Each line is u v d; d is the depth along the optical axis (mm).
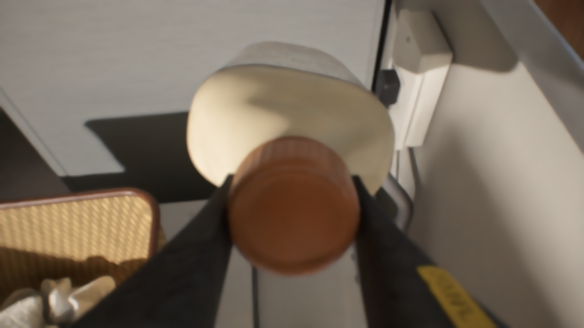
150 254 349
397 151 514
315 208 96
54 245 442
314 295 440
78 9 439
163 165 662
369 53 520
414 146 447
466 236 335
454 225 358
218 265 94
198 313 76
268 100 133
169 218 541
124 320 67
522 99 244
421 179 433
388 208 581
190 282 78
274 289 475
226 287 482
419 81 345
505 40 256
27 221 407
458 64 324
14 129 1971
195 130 146
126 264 488
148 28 465
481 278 315
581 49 198
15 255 447
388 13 503
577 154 202
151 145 621
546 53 211
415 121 388
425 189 424
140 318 68
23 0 425
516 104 250
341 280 430
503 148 269
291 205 95
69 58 487
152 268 80
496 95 272
